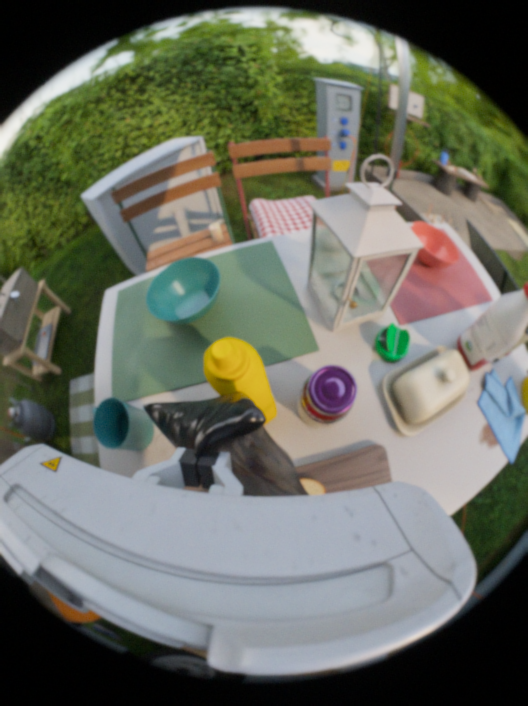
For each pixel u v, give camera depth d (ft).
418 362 1.149
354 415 1.119
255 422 0.390
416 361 1.145
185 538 0.165
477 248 3.984
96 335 4.401
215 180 2.478
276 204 3.150
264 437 0.722
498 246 4.620
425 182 6.399
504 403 0.913
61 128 2.316
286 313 1.399
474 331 0.934
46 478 0.182
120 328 1.498
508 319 0.647
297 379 1.236
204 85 3.389
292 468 0.766
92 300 4.909
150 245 4.297
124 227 3.520
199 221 4.909
